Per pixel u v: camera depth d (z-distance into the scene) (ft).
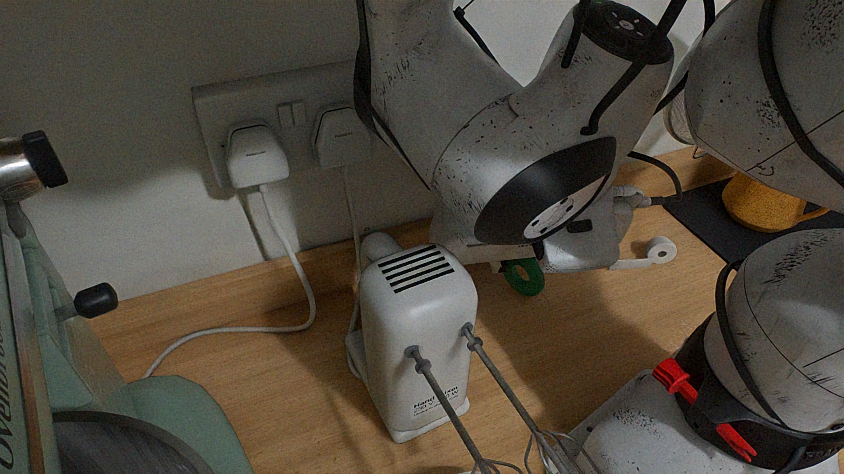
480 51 1.250
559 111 1.102
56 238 1.566
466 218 1.181
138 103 1.424
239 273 1.872
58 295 1.201
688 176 2.534
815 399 1.107
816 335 1.028
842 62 0.743
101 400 1.169
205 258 1.818
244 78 1.488
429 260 1.365
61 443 0.991
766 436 1.201
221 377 1.801
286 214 1.837
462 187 1.145
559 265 1.444
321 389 1.773
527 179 1.083
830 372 1.051
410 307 1.274
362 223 1.997
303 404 1.733
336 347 1.894
